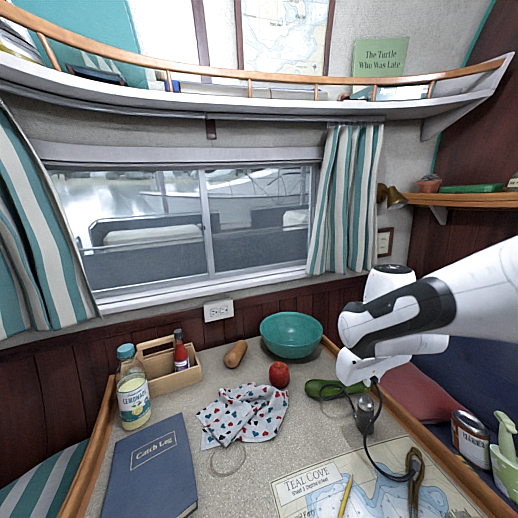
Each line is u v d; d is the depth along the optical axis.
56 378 0.956
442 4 1.092
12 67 0.612
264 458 0.683
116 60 0.653
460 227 1.142
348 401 0.832
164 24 0.815
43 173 0.762
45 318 0.781
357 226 1.090
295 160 1.076
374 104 0.895
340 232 1.065
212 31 0.854
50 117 0.781
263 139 0.983
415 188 1.287
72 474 0.914
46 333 0.908
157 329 1.030
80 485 0.657
